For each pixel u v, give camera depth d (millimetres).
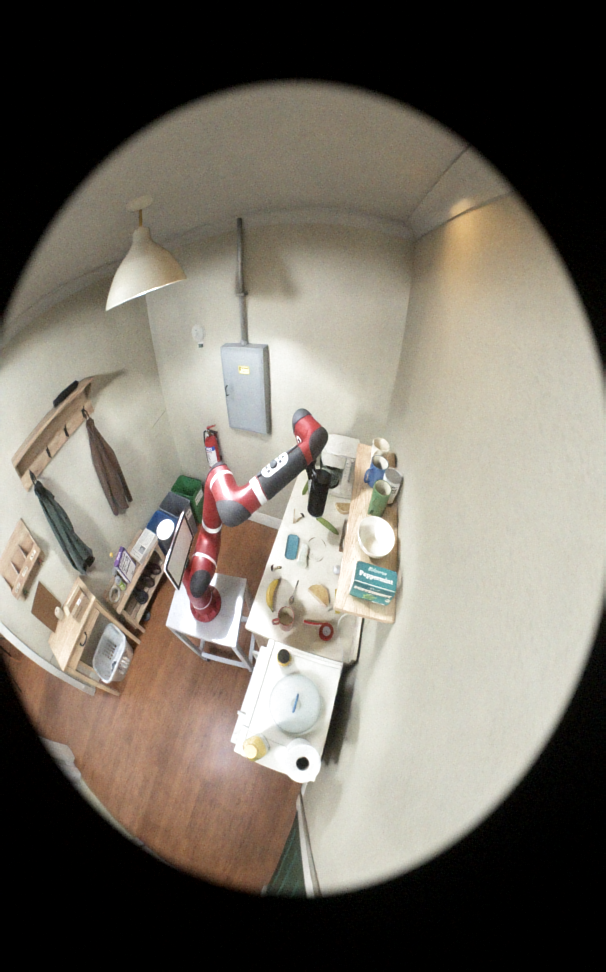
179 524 924
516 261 144
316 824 492
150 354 1730
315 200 724
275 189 590
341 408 1612
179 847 497
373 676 672
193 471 2572
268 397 1717
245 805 950
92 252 508
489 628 211
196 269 1254
